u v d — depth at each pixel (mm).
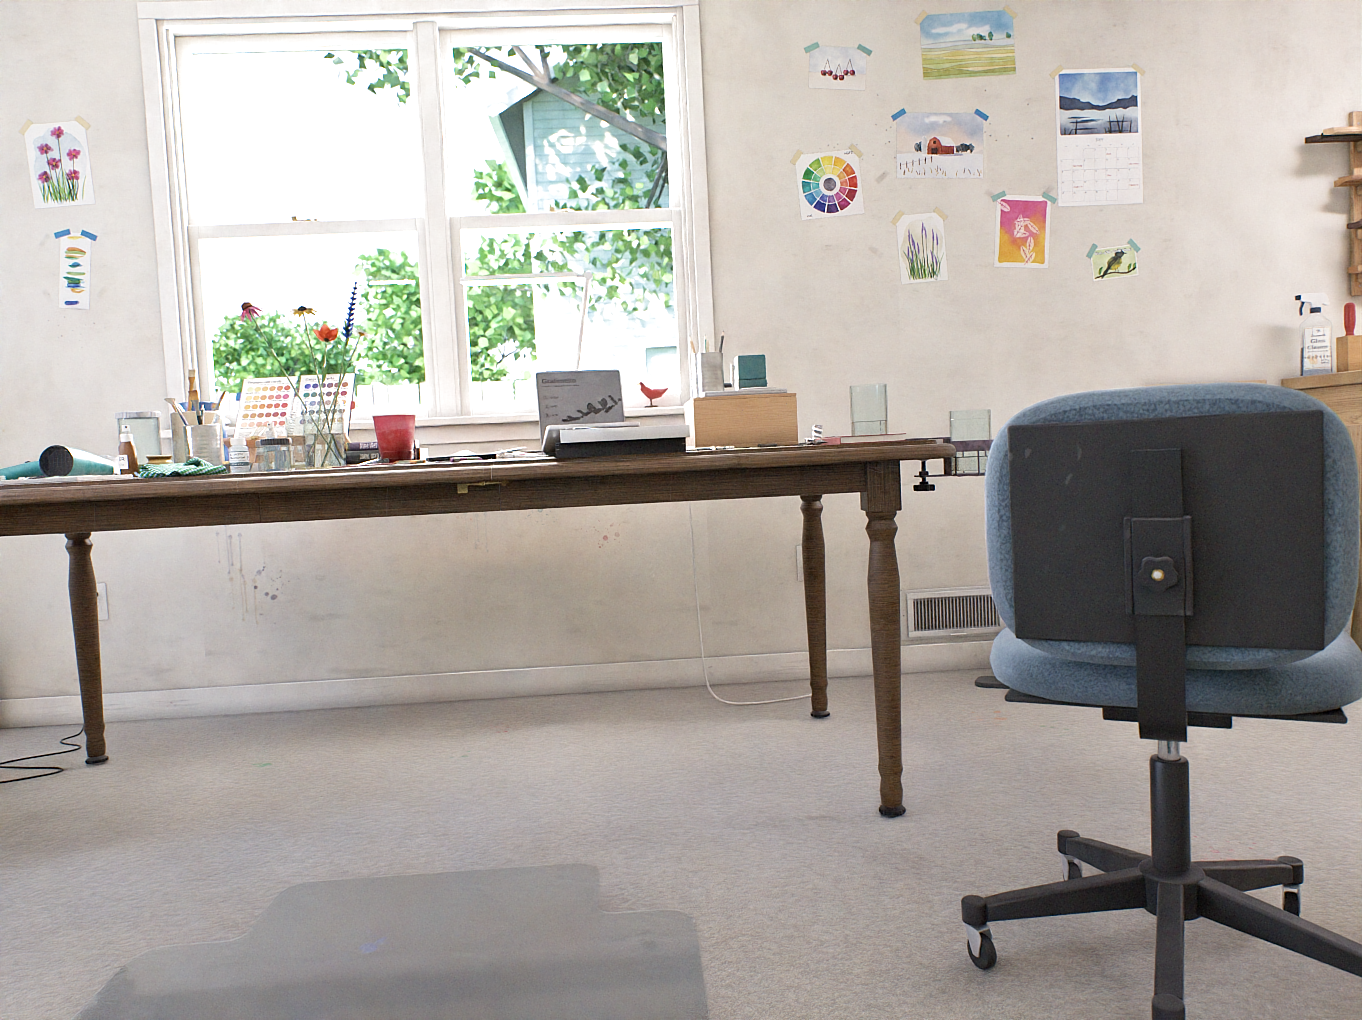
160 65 3074
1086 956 1473
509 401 3221
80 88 3065
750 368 2524
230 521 1937
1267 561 1097
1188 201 3276
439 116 3142
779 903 1691
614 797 2250
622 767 2462
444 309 3174
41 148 3067
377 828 2130
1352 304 3088
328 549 3183
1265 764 2259
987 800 2120
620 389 2392
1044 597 1206
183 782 2513
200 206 3173
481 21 3140
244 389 2724
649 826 2066
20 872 1985
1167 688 1145
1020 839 1908
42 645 3150
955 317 3254
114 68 3067
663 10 3149
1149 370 3299
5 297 3086
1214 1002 1340
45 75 3057
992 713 2778
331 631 3198
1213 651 1139
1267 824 1922
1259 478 1090
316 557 3182
